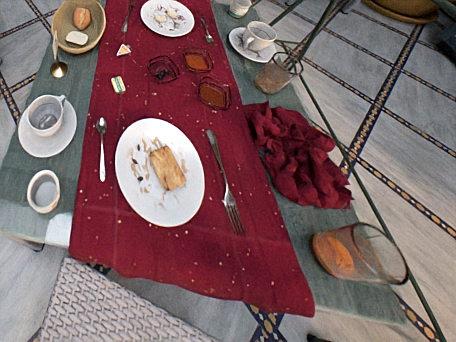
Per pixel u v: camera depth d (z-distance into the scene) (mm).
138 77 748
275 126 612
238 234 502
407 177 1246
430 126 1436
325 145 605
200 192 532
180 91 720
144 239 489
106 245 478
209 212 524
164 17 927
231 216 522
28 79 1547
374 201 1169
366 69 1701
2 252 1001
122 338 596
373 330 898
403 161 1297
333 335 887
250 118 666
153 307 628
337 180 546
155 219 498
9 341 854
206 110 681
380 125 1426
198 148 611
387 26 2013
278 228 512
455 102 1551
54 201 487
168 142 610
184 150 595
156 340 595
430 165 1290
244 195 548
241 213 526
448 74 1699
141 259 468
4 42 1755
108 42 843
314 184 551
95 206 524
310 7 2151
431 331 900
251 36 788
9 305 908
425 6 1948
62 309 621
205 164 587
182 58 806
